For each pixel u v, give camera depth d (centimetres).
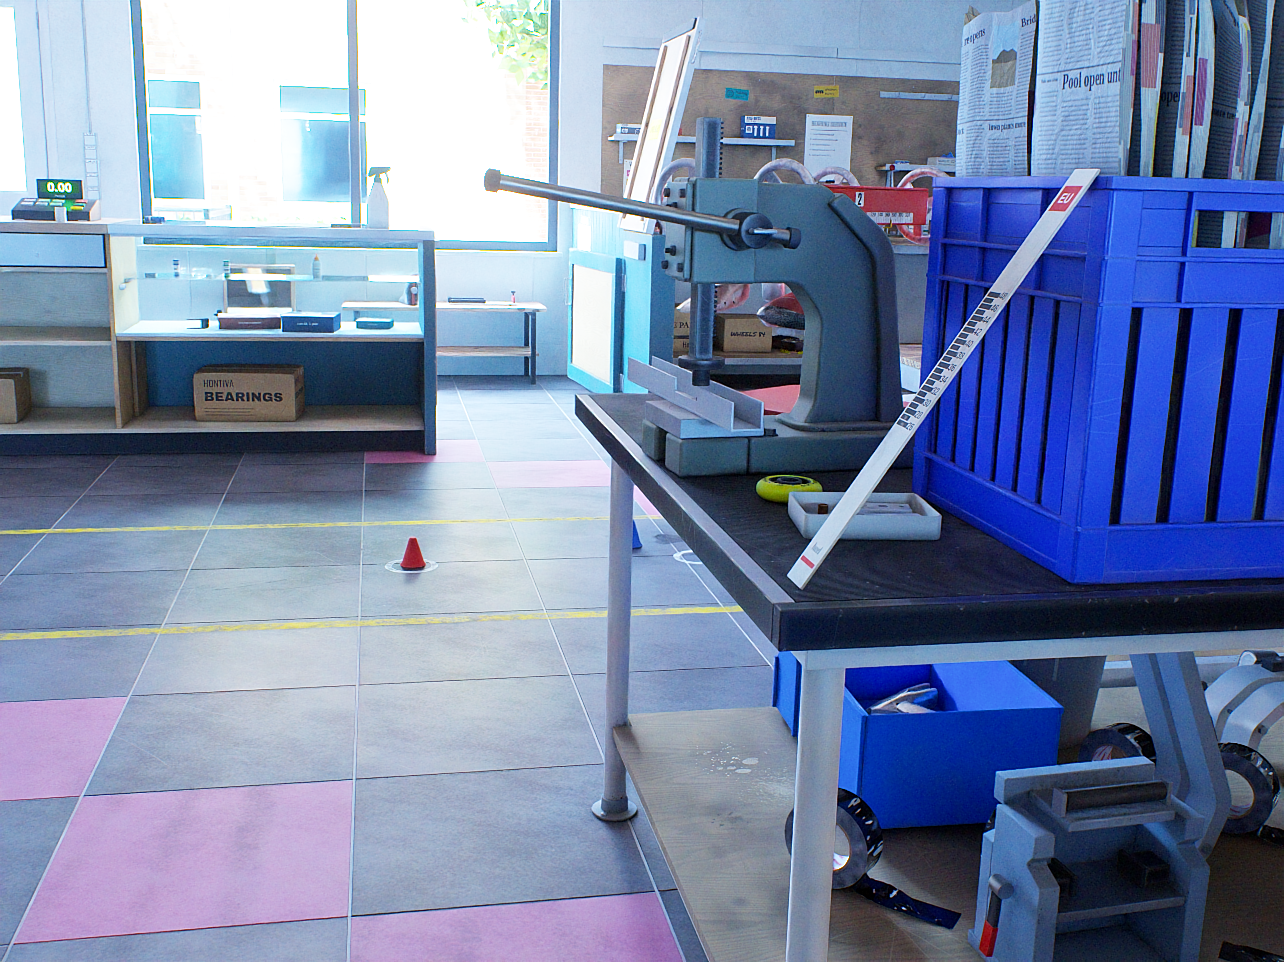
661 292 567.8
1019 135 136.9
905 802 200.5
